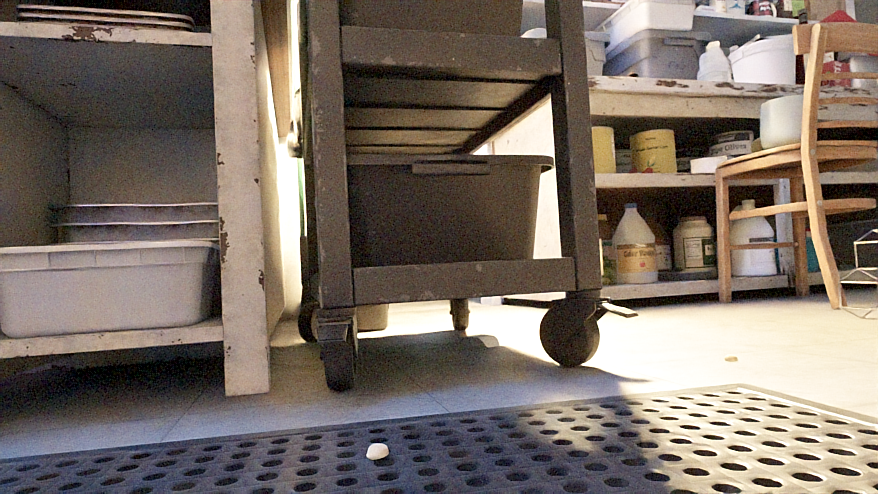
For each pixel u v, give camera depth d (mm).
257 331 766
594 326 812
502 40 793
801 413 506
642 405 554
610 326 1341
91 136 1138
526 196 879
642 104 1844
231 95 775
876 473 357
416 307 2535
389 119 1125
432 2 873
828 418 478
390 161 798
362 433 513
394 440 484
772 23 2509
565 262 799
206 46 783
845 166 1731
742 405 534
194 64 844
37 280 733
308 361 1040
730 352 884
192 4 1122
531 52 804
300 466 431
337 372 713
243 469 429
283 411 651
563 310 826
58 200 1064
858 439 421
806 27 1487
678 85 1849
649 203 2611
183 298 782
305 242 1972
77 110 1027
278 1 1129
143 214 995
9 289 725
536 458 428
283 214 2187
